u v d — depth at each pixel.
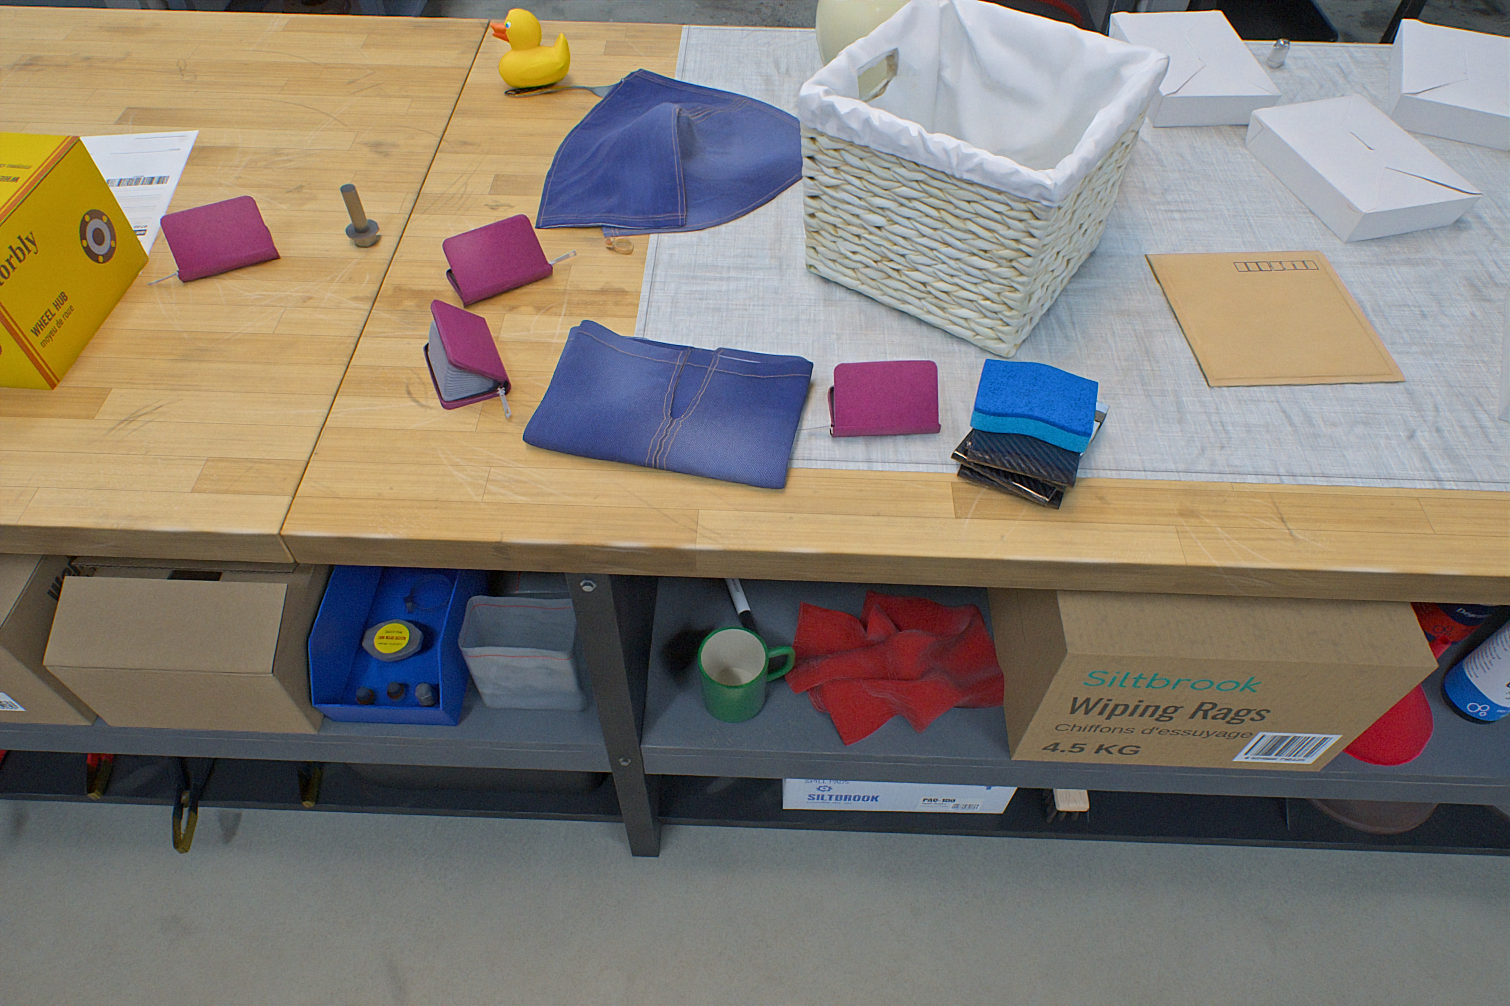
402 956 1.370
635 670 1.097
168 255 1.056
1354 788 1.186
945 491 0.864
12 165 0.907
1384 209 1.052
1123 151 0.954
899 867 1.454
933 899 1.426
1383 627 0.982
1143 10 2.431
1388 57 1.351
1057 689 1.018
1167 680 0.996
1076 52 0.959
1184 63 1.233
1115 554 0.824
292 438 0.895
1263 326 0.991
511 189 1.138
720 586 1.304
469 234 0.995
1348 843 1.403
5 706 1.133
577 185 1.134
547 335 0.984
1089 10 2.851
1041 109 1.012
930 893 1.431
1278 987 1.358
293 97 1.258
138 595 1.075
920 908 1.418
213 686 1.078
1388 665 0.958
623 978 1.356
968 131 1.064
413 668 1.218
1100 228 1.043
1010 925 1.405
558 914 1.407
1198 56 1.245
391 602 1.278
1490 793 1.183
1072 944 1.390
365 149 1.186
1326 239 1.094
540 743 1.165
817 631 1.254
